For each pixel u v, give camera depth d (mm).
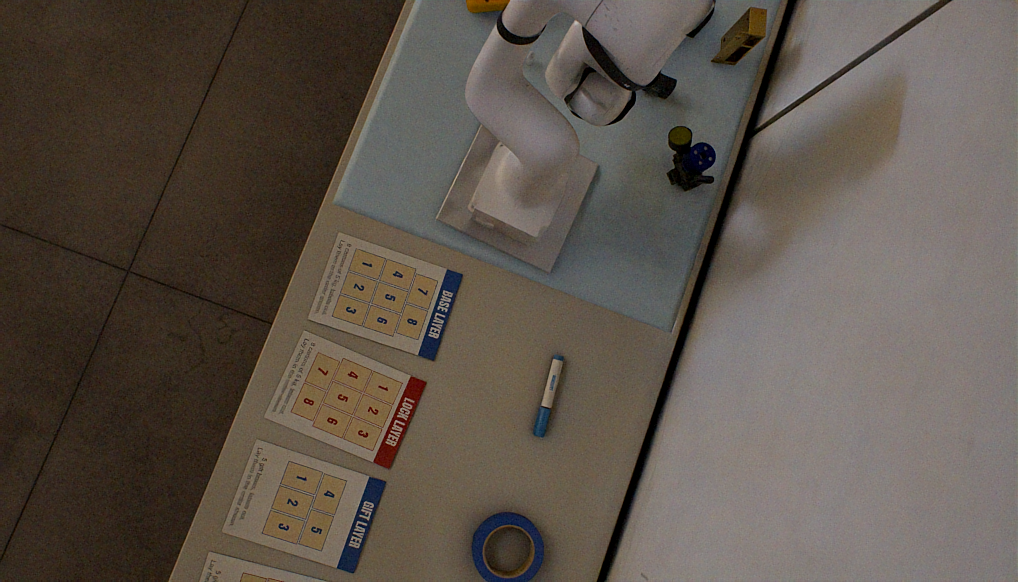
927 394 596
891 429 623
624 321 1162
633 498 1157
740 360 964
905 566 551
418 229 1130
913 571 541
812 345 800
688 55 1219
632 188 1184
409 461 1096
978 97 677
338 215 1115
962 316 590
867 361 692
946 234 648
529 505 1115
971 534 503
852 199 833
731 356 996
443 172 1143
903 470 591
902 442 604
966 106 689
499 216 1060
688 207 1194
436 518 1094
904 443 601
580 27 876
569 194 1156
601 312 1158
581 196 1158
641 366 1159
